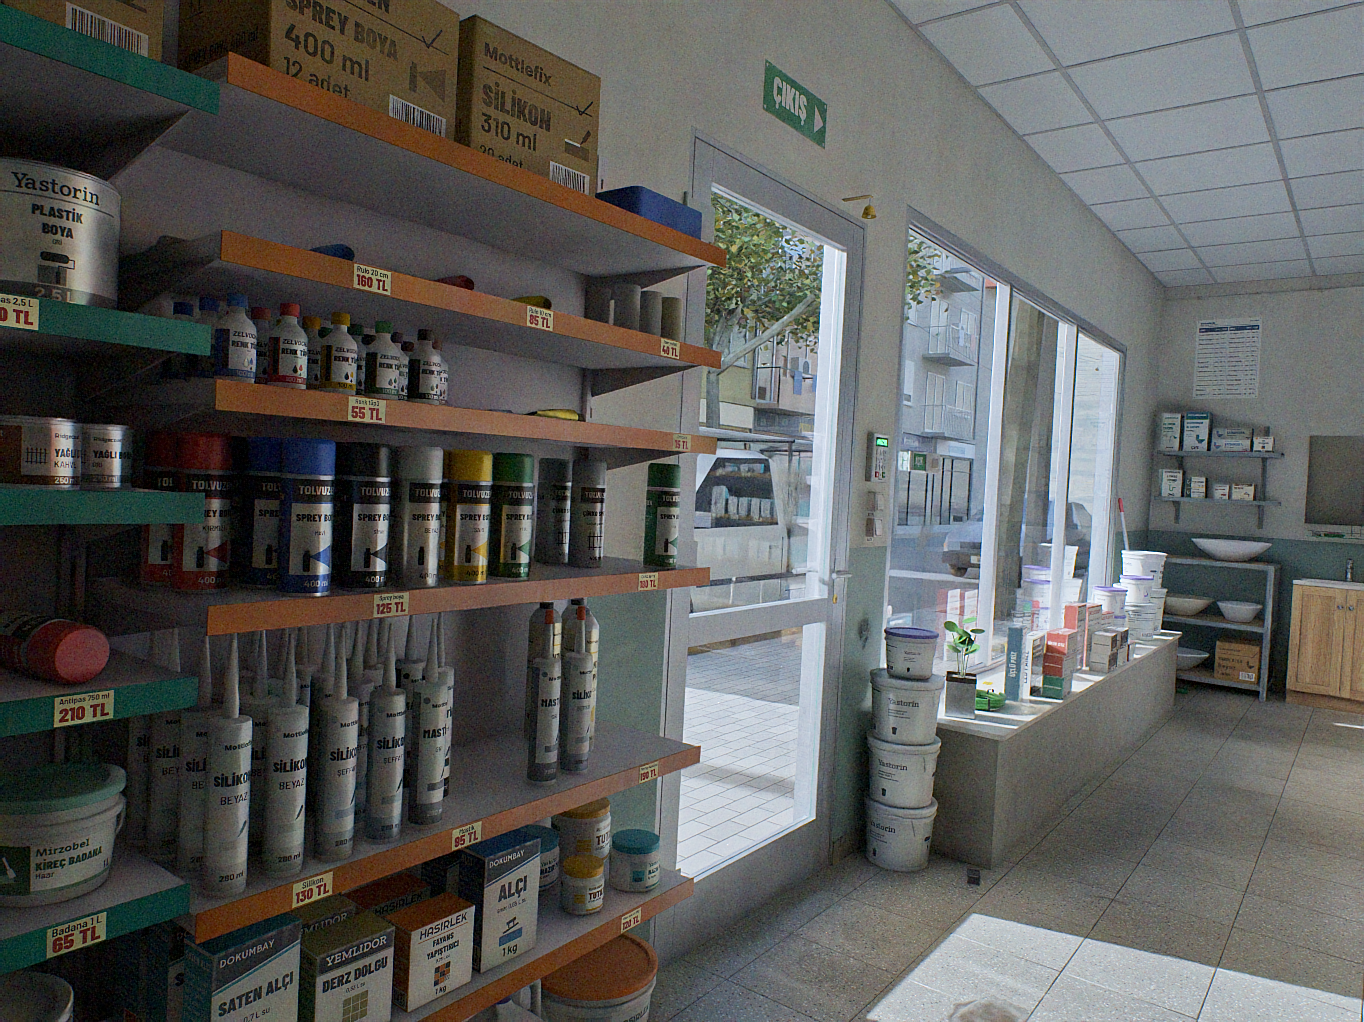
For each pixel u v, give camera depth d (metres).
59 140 1.176
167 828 1.214
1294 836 3.708
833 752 3.156
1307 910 3.027
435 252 1.700
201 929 1.077
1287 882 3.247
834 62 2.889
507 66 1.456
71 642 0.982
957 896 2.998
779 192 2.681
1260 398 6.697
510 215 1.561
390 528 1.377
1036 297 4.638
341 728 1.236
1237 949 2.736
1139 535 6.885
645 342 1.650
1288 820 3.893
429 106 1.335
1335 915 3.001
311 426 1.525
